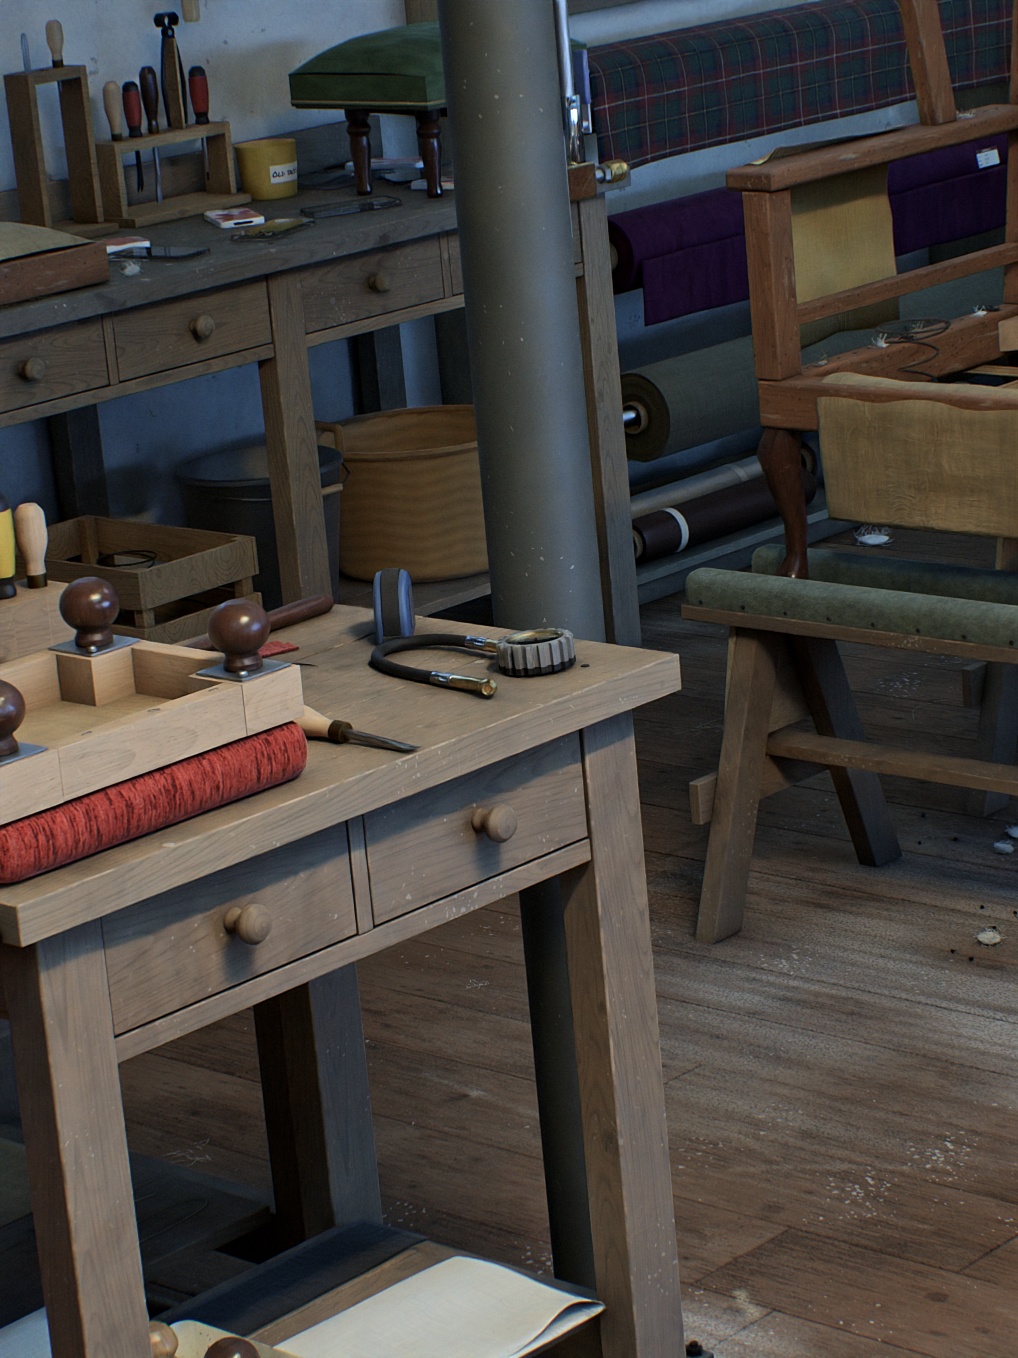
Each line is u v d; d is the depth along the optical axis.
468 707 3.389
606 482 6.675
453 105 3.587
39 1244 3.100
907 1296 4.071
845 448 5.087
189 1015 3.141
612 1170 3.587
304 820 3.168
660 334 7.668
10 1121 4.392
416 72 6.260
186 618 6.066
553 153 3.593
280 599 6.369
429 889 3.341
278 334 6.044
